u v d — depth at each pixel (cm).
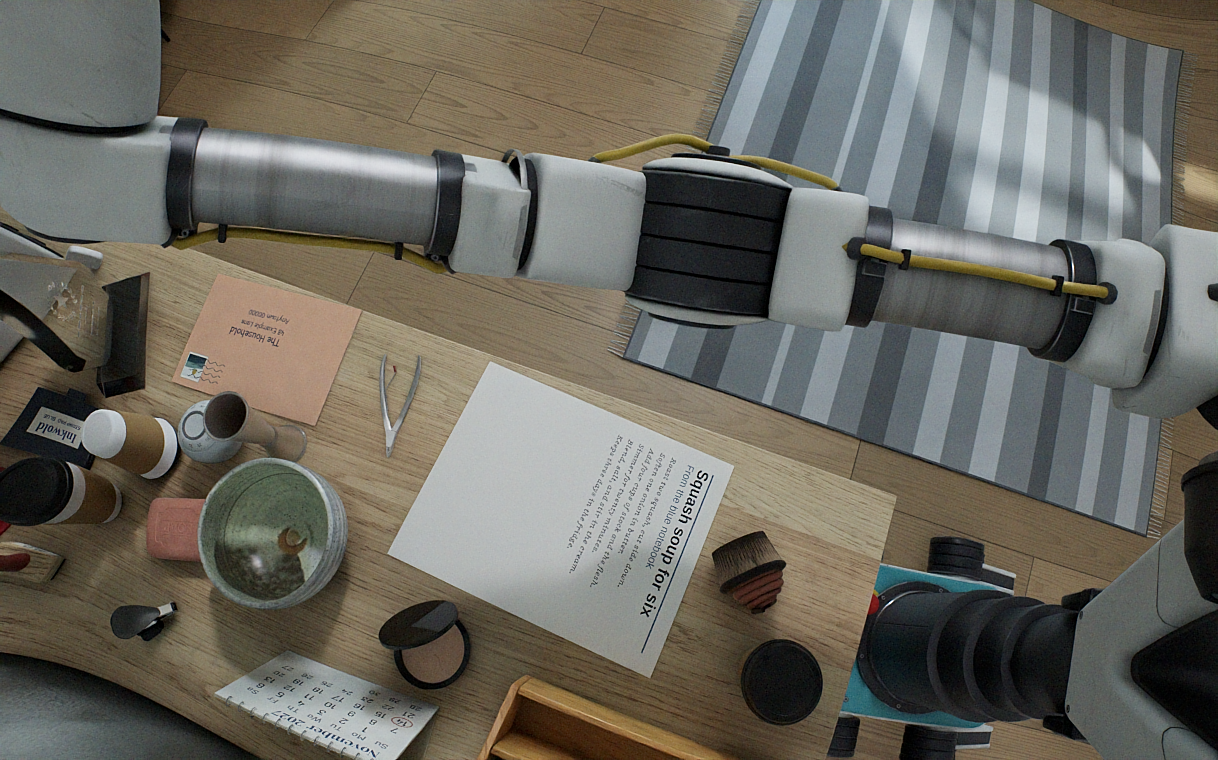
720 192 38.7
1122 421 153.2
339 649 63.9
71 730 56.3
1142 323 35.9
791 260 40.6
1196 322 34.3
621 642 64.3
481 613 65.1
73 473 59.6
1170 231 36.7
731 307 40.4
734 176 39.1
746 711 62.6
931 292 39.3
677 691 63.1
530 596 65.5
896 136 176.2
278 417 70.8
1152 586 43.1
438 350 73.2
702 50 184.8
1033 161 174.8
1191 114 183.0
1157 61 188.4
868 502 68.6
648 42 185.5
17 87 26.9
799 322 41.0
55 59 26.9
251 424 59.8
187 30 189.5
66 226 30.3
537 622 64.8
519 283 163.3
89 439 59.0
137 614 60.5
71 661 62.6
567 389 72.0
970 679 71.4
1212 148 179.3
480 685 63.2
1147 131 180.0
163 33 184.9
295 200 34.9
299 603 59.7
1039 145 176.5
